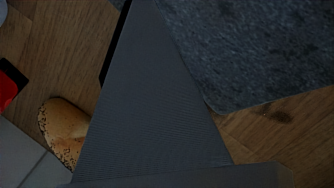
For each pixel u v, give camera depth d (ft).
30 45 1.738
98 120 0.276
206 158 0.236
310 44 1.065
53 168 2.242
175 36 1.261
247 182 0.200
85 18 1.483
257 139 1.462
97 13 1.440
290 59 1.122
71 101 1.855
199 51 1.254
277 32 1.089
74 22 1.523
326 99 1.221
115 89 0.300
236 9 1.104
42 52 1.729
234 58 1.209
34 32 1.671
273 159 1.487
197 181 0.206
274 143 1.435
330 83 1.109
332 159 1.356
